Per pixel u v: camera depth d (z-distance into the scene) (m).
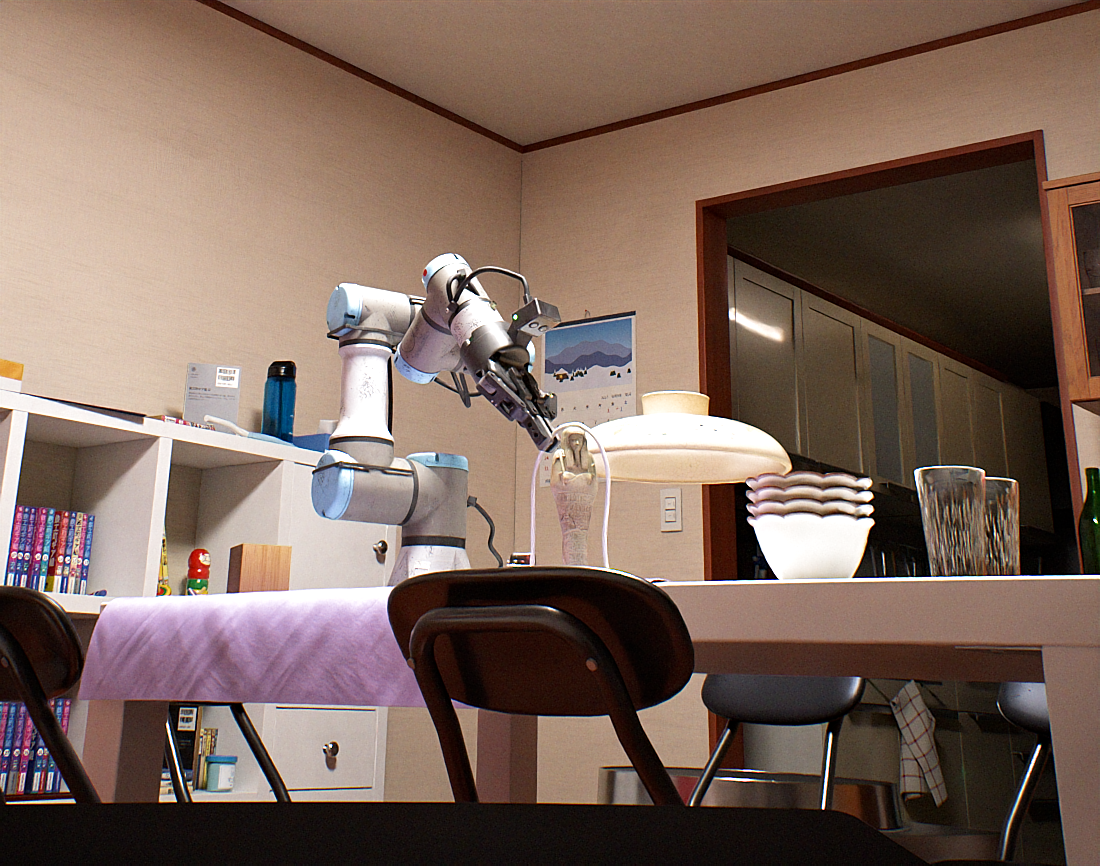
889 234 5.941
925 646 1.228
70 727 3.251
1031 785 2.024
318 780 3.509
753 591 1.300
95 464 3.449
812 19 4.140
